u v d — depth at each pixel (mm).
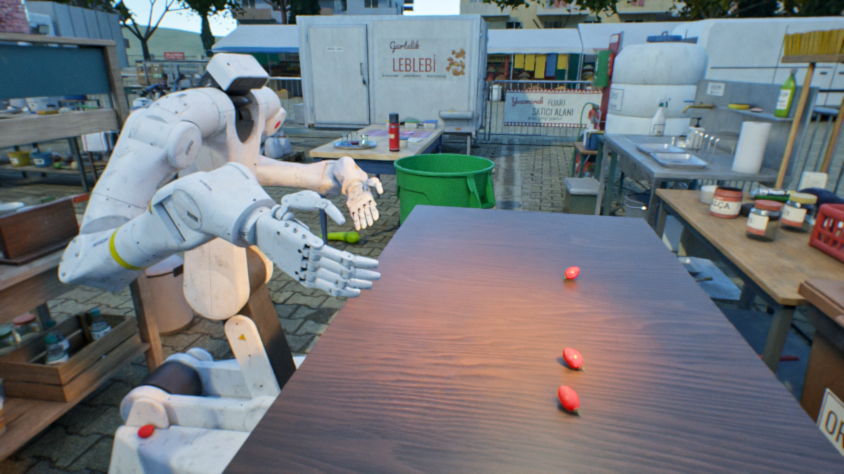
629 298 1150
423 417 757
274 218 622
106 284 832
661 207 2200
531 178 5954
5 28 1394
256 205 625
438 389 823
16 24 1404
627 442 712
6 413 1637
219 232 621
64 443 1770
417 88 6657
